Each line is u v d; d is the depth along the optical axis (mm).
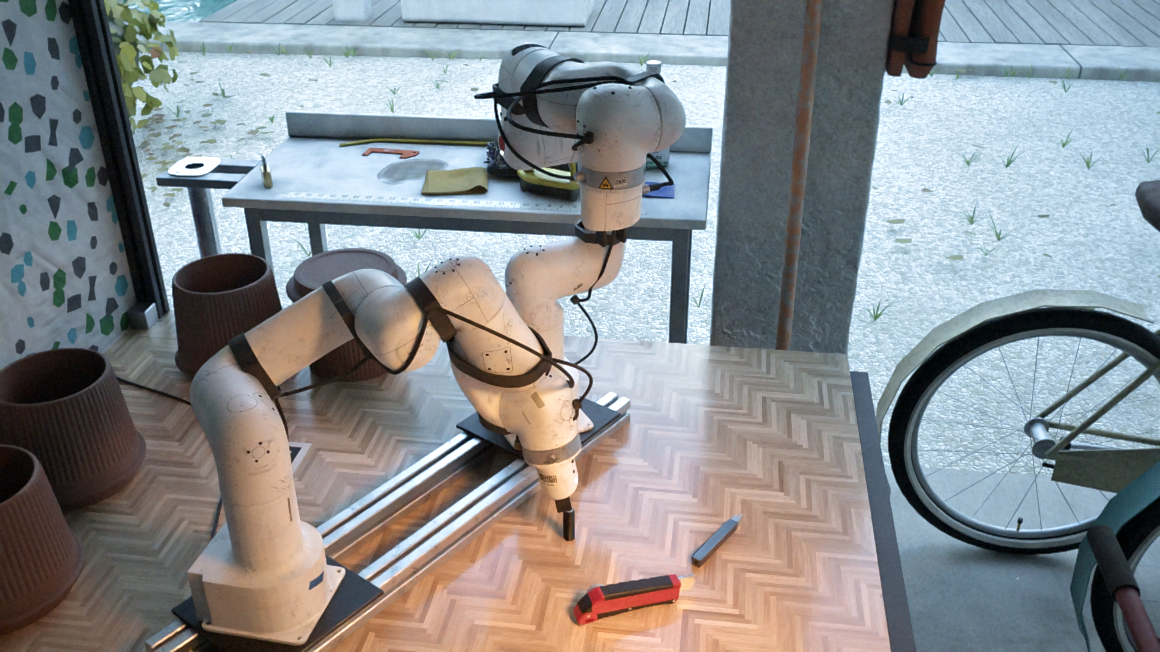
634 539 1466
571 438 1383
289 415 1735
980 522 2576
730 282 2275
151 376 1842
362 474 1597
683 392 1788
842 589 1379
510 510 1514
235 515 1195
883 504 1533
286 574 1232
